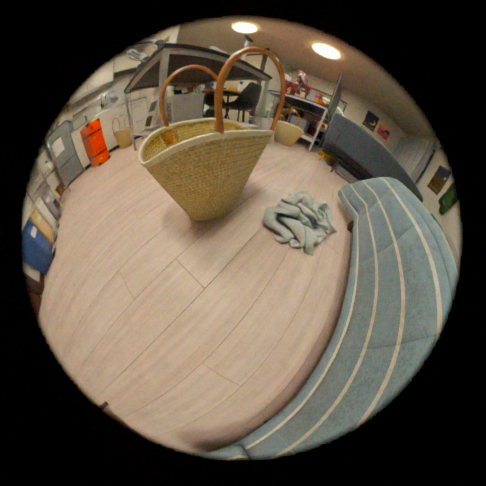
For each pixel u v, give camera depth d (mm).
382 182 306
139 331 233
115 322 214
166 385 149
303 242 451
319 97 828
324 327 323
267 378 218
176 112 589
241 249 453
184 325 286
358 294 246
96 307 205
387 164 595
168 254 395
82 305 169
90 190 506
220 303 343
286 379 213
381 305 139
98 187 533
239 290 373
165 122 225
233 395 172
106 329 181
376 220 307
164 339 246
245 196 613
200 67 116
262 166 848
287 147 1400
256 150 318
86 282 229
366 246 319
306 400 90
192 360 229
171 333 263
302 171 963
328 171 1227
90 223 370
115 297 261
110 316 217
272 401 157
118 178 604
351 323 199
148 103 882
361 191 483
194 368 215
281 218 525
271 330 314
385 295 143
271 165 890
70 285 168
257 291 379
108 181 579
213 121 354
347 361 115
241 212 549
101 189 523
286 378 216
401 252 139
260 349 277
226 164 276
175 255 398
